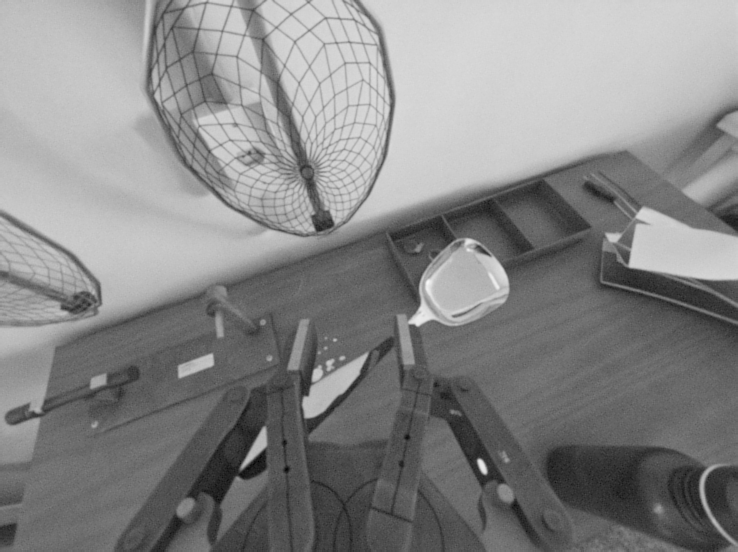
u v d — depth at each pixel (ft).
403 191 1.845
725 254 1.403
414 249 1.914
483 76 1.392
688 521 0.700
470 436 0.403
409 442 0.324
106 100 0.977
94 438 1.496
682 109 2.181
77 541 1.285
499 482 0.317
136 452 1.447
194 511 0.301
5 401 2.182
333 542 0.271
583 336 1.553
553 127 1.849
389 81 0.972
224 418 0.375
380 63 1.185
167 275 1.721
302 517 0.266
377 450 0.338
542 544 0.267
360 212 1.864
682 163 2.942
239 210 1.193
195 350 1.667
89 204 1.233
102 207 1.263
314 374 1.568
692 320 1.548
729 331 1.504
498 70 1.394
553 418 1.374
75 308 1.330
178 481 0.317
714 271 1.374
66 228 1.282
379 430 1.409
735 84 2.158
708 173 3.410
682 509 0.702
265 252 1.857
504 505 0.293
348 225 1.925
